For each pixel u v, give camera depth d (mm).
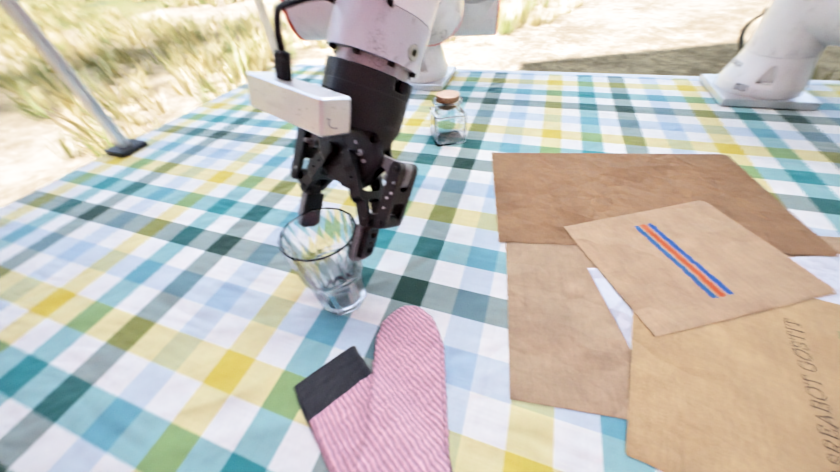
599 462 247
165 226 501
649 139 590
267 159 637
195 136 741
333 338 340
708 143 566
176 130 775
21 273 447
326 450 258
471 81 878
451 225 456
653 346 306
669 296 343
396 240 442
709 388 276
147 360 336
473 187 519
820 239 387
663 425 259
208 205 535
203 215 516
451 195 508
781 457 239
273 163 623
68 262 456
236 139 714
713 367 288
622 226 426
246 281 407
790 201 443
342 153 267
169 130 778
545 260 396
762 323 315
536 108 722
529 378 295
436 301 365
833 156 512
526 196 491
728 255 378
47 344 359
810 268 359
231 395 304
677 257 381
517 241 421
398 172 245
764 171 496
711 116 637
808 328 308
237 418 288
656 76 818
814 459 237
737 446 246
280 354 331
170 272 428
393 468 240
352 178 267
